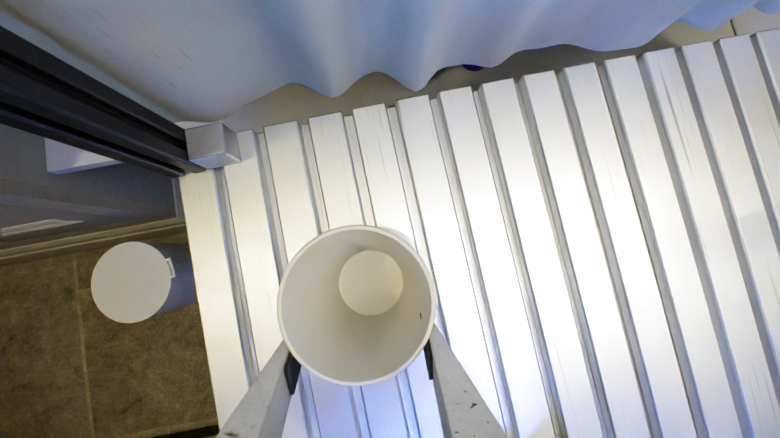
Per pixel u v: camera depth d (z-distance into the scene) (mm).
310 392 277
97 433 956
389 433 264
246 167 281
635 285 279
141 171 772
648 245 293
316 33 205
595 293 278
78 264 1001
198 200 278
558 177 287
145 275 722
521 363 271
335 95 287
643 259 282
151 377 975
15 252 867
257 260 274
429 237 279
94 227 803
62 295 991
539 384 270
